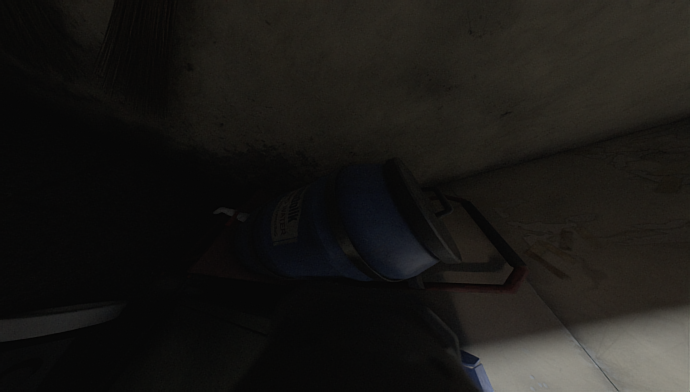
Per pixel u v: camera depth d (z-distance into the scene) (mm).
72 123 632
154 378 355
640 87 384
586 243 377
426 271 524
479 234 514
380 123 518
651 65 351
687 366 238
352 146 605
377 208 267
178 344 397
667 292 285
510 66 373
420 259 269
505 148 554
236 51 395
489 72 386
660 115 429
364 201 277
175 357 367
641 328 275
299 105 493
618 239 355
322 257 317
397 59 380
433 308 448
